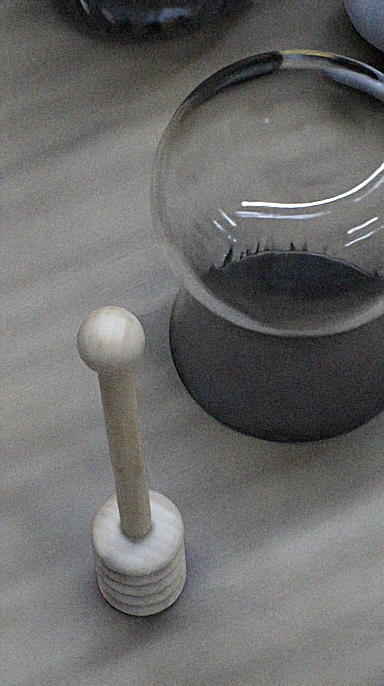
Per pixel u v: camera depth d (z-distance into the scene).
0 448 0.457
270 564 0.441
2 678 0.428
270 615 0.435
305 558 0.441
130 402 0.365
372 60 0.513
